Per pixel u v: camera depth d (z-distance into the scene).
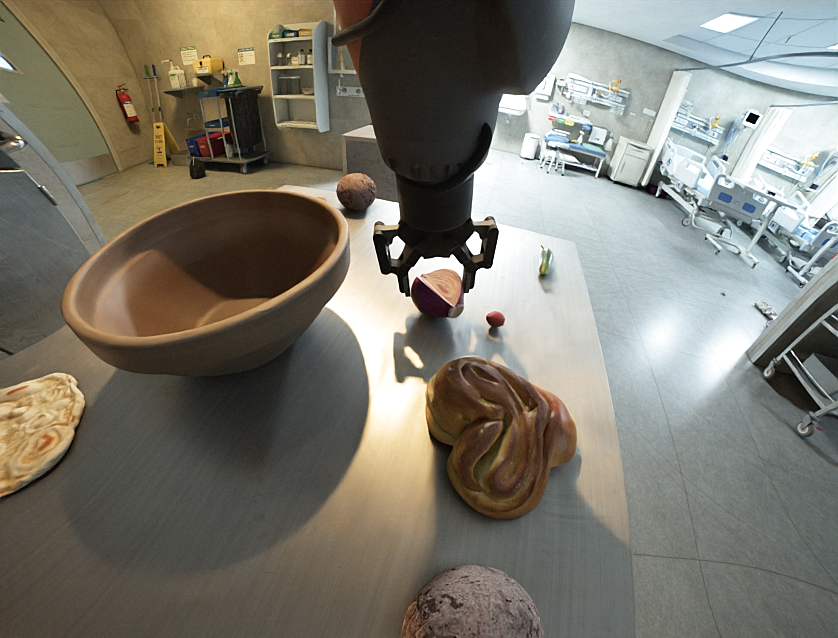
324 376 0.312
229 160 3.055
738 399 1.432
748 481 1.057
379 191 1.363
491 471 0.219
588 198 3.815
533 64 0.143
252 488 0.219
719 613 0.705
